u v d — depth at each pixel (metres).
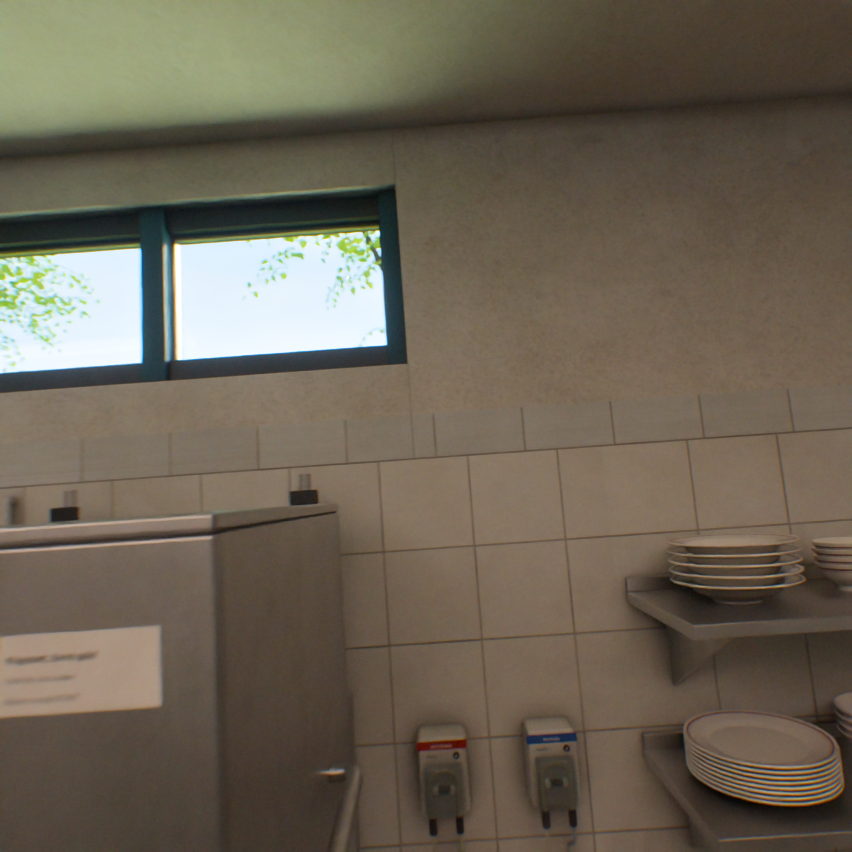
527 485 1.284
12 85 1.175
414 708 1.233
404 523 1.280
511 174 1.375
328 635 1.005
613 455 1.288
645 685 1.228
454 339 1.329
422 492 1.287
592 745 1.216
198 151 1.399
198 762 0.511
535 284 1.341
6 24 1.031
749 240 1.343
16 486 1.310
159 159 1.398
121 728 0.516
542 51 1.179
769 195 1.355
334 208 1.422
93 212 1.416
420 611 1.256
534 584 1.258
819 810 0.945
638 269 1.340
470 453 1.297
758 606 1.024
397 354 1.359
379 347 1.377
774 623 0.924
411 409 1.312
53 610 0.530
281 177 1.386
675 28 1.142
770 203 1.353
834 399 1.294
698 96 1.351
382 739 1.226
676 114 1.384
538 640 1.244
